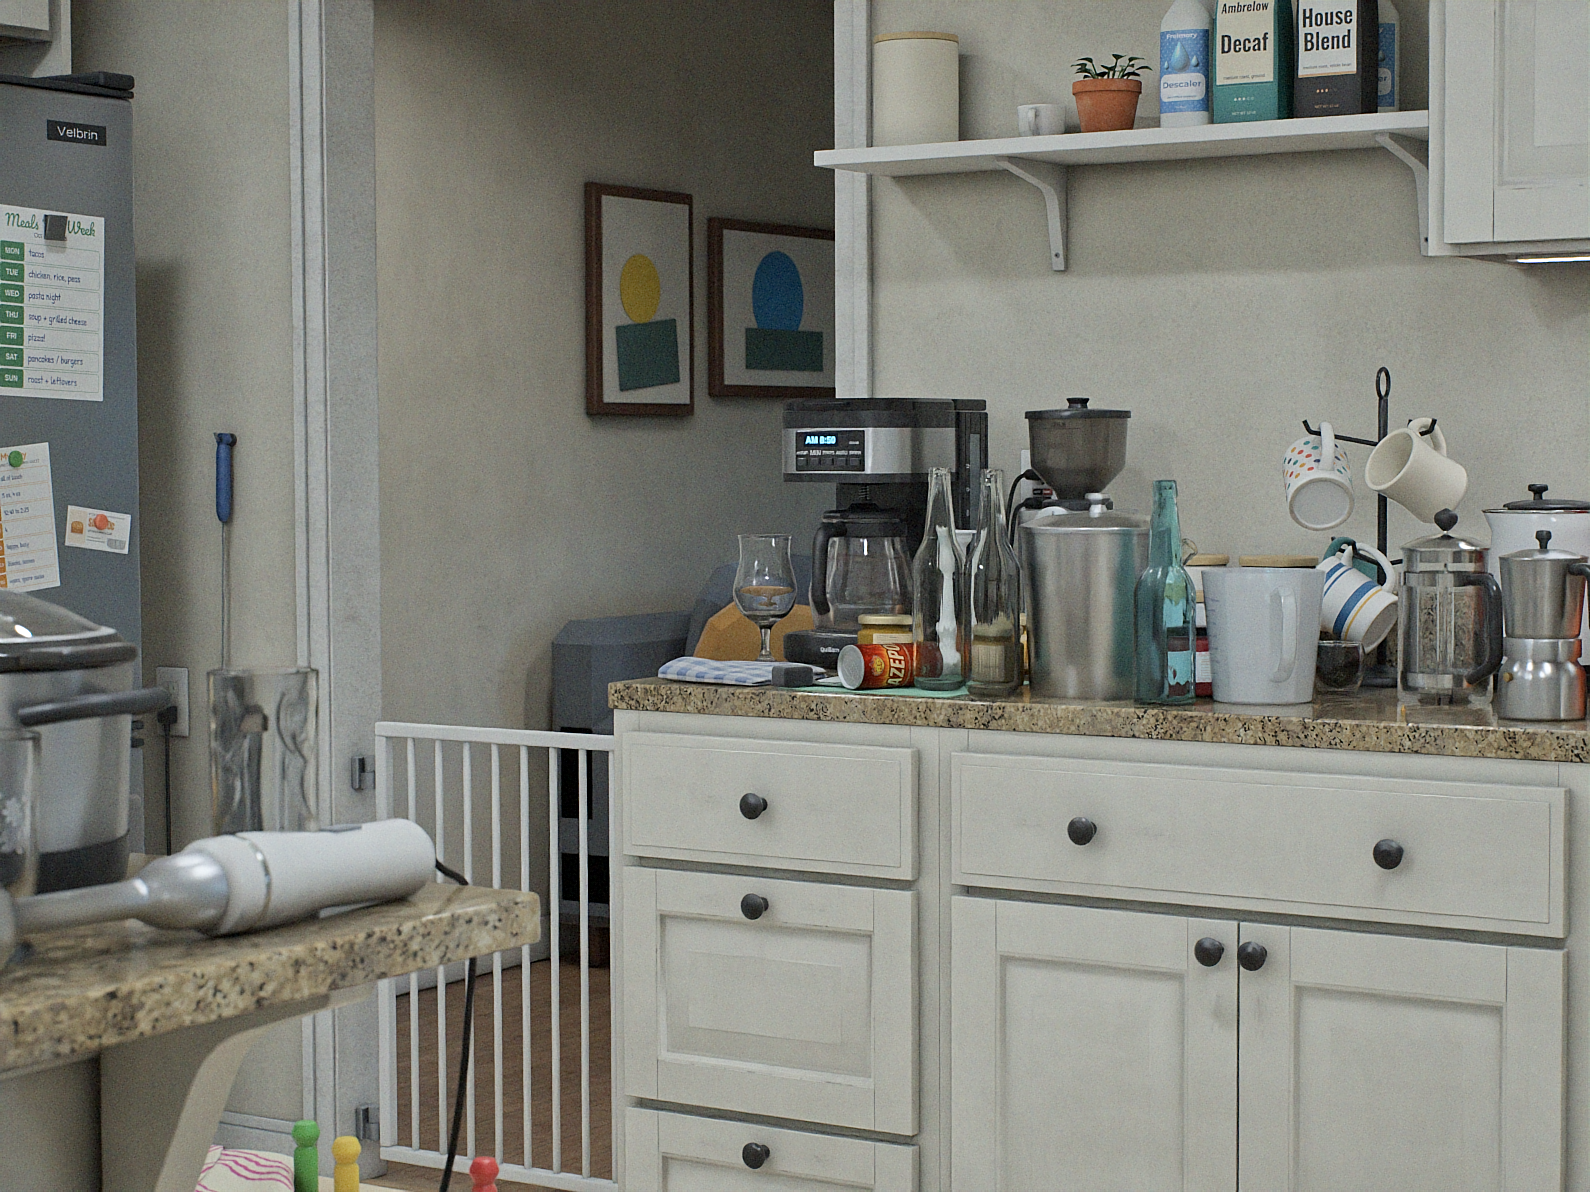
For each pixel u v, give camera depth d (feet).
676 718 11.596
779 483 25.085
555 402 22.351
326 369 15.253
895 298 13.393
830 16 25.604
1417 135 11.646
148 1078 6.448
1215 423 12.569
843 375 13.527
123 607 14.737
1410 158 11.759
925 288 13.305
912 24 13.277
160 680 15.975
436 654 21.209
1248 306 12.462
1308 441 11.649
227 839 5.754
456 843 21.459
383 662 20.710
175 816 15.987
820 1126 11.321
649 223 23.157
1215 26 11.884
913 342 13.353
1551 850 9.648
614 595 23.068
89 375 14.499
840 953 11.175
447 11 21.137
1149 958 10.457
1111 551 10.843
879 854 11.038
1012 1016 10.795
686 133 23.761
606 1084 18.000
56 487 14.334
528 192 22.000
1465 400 11.969
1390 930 10.032
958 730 10.908
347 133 15.327
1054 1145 10.703
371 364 15.535
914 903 11.002
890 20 13.337
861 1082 11.143
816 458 12.325
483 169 21.534
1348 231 12.205
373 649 15.605
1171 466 12.690
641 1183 11.714
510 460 21.894
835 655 12.335
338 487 15.335
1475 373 11.941
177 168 15.752
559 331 22.372
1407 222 12.066
